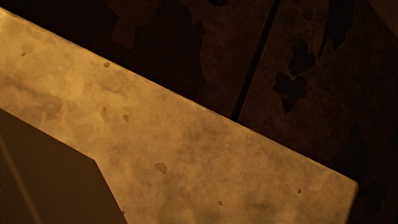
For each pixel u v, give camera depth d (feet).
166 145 1.335
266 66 4.598
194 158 1.344
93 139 1.301
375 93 4.771
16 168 0.245
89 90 1.320
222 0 4.655
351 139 4.631
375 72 4.810
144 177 1.309
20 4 4.244
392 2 0.243
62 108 1.299
